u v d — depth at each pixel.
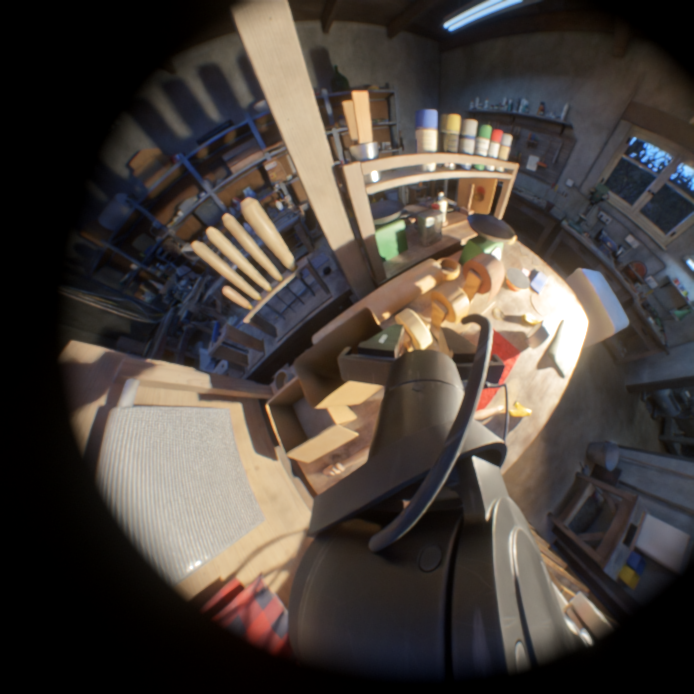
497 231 0.509
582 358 1.192
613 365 1.078
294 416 0.353
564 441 0.810
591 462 0.605
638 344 0.878
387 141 1.458
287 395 0.326
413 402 0.064
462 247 0.790
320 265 0.644
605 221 0.778
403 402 0.066
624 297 0.768
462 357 0.131
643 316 0.595
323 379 0.321
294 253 1.630
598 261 0.913
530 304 0.571
